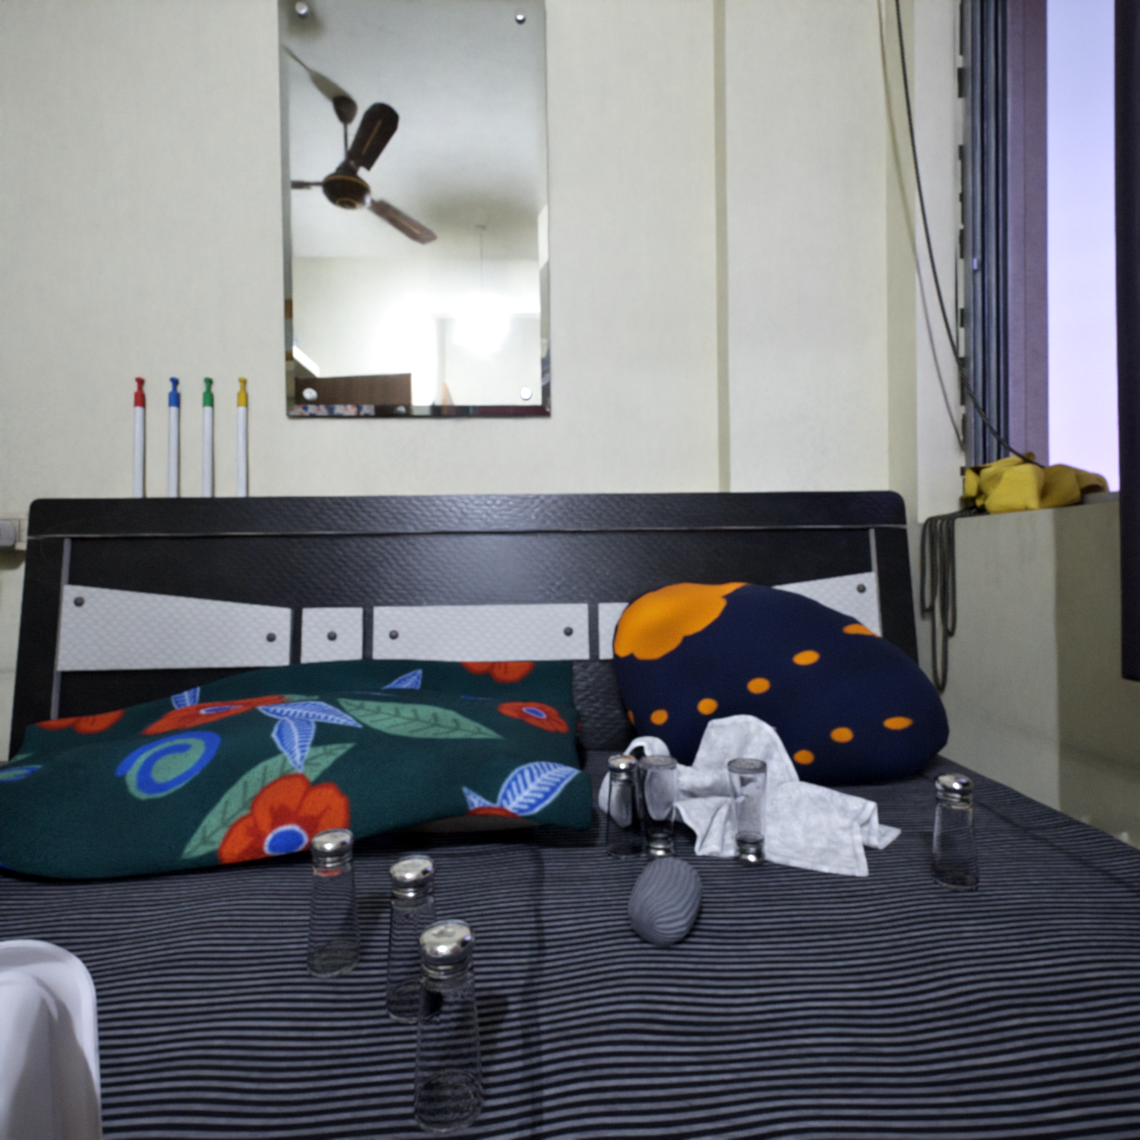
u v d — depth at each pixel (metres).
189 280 1.509
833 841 0.798
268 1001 0.530
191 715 0.983
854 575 1.311
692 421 1.565
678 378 1.563
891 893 0.686
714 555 1.322
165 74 1.504
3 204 1.490
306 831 0.750
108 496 1.504
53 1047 0.150
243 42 1.512
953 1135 0.399
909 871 0.734
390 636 1.251
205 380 1.496
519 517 1.296
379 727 0.882
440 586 1.290
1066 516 0.996
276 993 0.540
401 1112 0.421
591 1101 0.427
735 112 1.471
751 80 1.472
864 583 1.310
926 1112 0.416
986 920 0.633
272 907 0.676
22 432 1.495
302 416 1.523
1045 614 1.040
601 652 1.270
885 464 1.492
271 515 1.275
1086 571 0.962
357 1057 0.468
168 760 0.834
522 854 0.789
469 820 0.791
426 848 0.810
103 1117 0.422
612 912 0.656
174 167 1.506
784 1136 0.399
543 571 1.303
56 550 1.249
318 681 1.218
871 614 1.302
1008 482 1.157
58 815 0.773
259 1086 0.444
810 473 1.485
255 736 0.855
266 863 0.776
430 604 1.285
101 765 0.832
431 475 1.538
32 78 1.491
